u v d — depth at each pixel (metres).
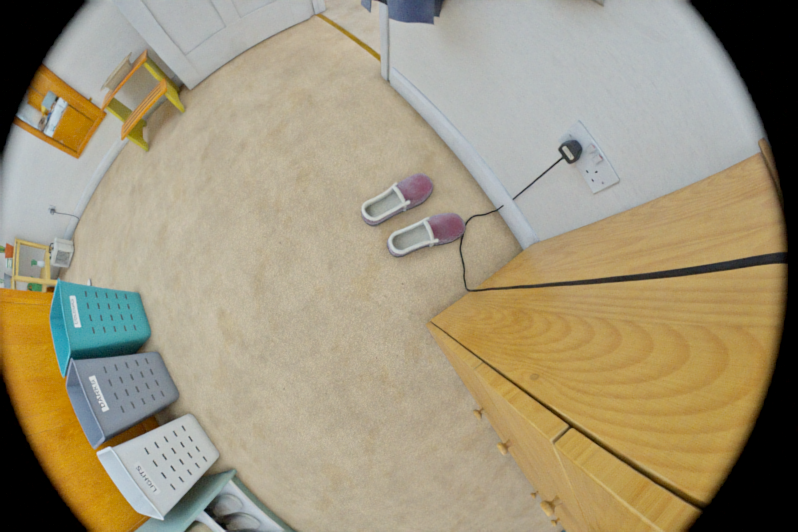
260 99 0.880
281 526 0.634
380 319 0.779
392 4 0.317
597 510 0.058
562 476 0.113
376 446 0.731
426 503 0.694
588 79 0.248
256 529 0.580
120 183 0.861
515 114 0.482
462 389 0.752
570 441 0.095
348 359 0.766
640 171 0.260
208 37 0.683
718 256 0.065
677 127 0.137
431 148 0.840
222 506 0.539
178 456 0.500
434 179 0.827
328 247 0.804
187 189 0.838
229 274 0.797
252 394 0.751
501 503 0.681
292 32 0.942
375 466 0.720
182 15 0.436
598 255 0.287
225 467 0.706
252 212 0.820
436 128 0.829
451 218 0.767
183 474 0.456
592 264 0.281
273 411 0.744
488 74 0.457
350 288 0.790
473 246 0.802
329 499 0.698
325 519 0.680
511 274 0.572
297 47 0.920
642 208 0.265
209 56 0.798
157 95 0.661
